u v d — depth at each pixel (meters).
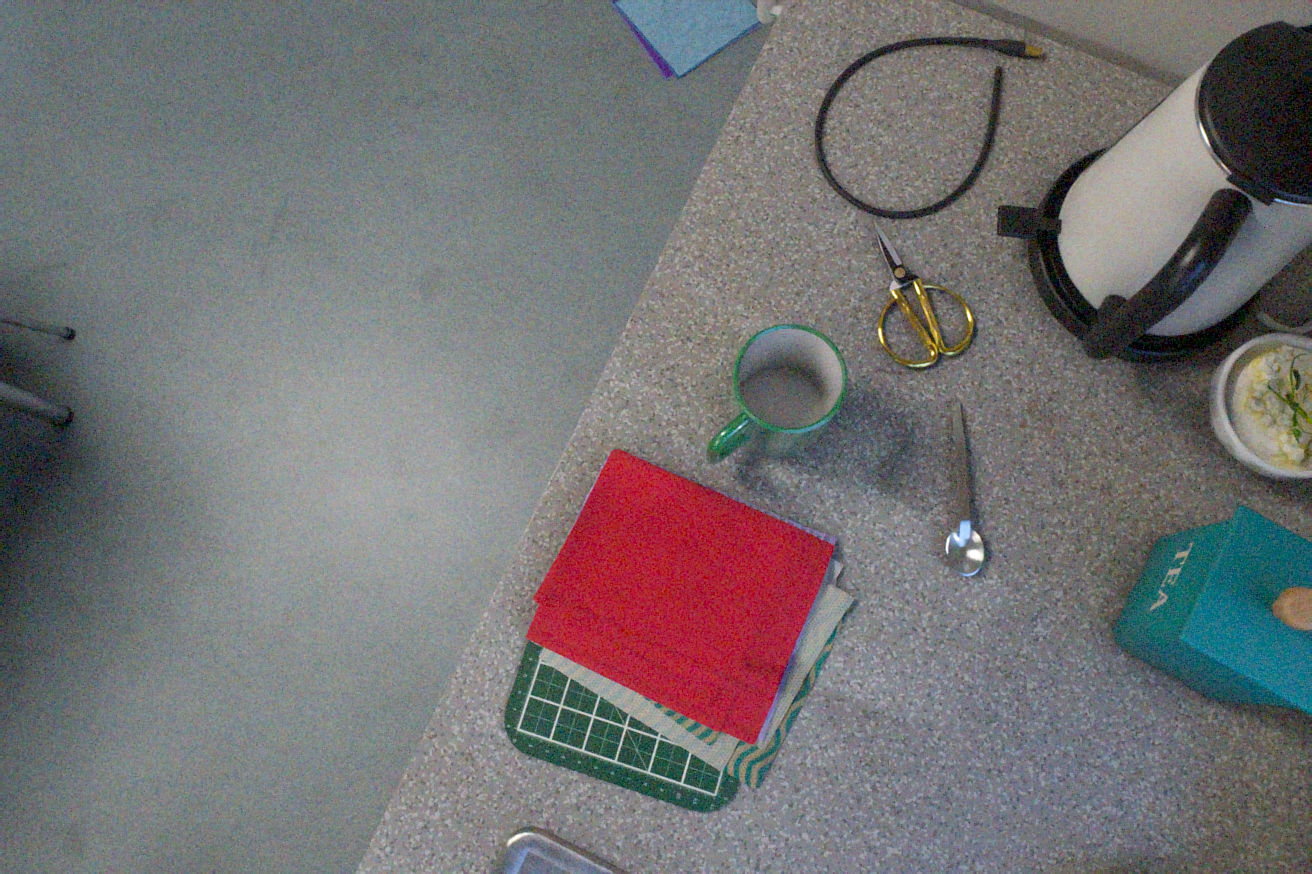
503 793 0.683
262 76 1.872
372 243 1.779
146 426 1.722
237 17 1.907
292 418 1.711
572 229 1.765
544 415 1.688
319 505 1.673
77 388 1.746
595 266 1.746
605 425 0.740
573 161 1.795
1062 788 0.665
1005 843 0.659
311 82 1.863
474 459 1.677
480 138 1.816
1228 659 0.566
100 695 1.618
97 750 1.598
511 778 0.685
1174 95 0.583
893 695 0.685
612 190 1.778
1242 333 0.730
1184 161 0.562
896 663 0.689
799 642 0.689
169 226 1.809
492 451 1.679
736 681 0.671
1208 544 0.606
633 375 0.748
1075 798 0.663
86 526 1.686
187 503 1.686
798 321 0.750
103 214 1.823
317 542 1.658
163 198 1.823
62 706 1.617
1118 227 0.640
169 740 1.596
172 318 1.766
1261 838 0.650
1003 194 0.765
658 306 0.759
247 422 1.714
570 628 0.688
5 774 1.596
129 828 1.566
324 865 1.539
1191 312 0.659
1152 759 0.665
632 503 0.703
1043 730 0.674
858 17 0.807
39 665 1.635
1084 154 0.769
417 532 1.653
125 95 1.881
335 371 1.727
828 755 0.678
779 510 0.718
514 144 1.809
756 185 0.778
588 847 0.672
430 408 1.702
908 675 0.687
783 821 0.670
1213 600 0.574
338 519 1.666
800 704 0.685
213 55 1.890
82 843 1.565
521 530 1.645
